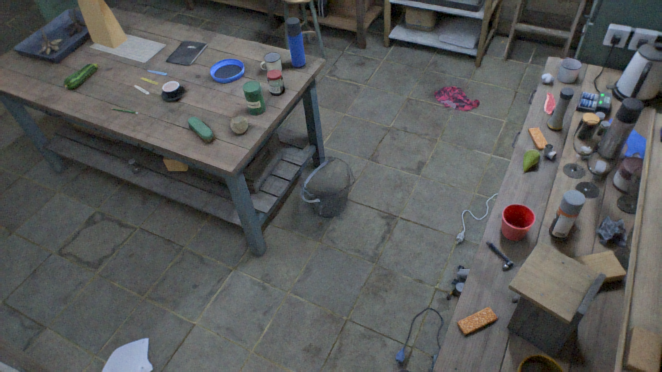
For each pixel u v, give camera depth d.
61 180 3.295
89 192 3.204
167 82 2.496
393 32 3.992
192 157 2.206
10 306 2.685
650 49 1.993
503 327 1.500
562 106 1.949
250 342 2.448
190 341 2.474
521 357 1.437
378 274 2.648
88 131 3.218
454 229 2.807
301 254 2.769
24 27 4.671
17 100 2.810
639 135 1.986
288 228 2.896
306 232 2.868
